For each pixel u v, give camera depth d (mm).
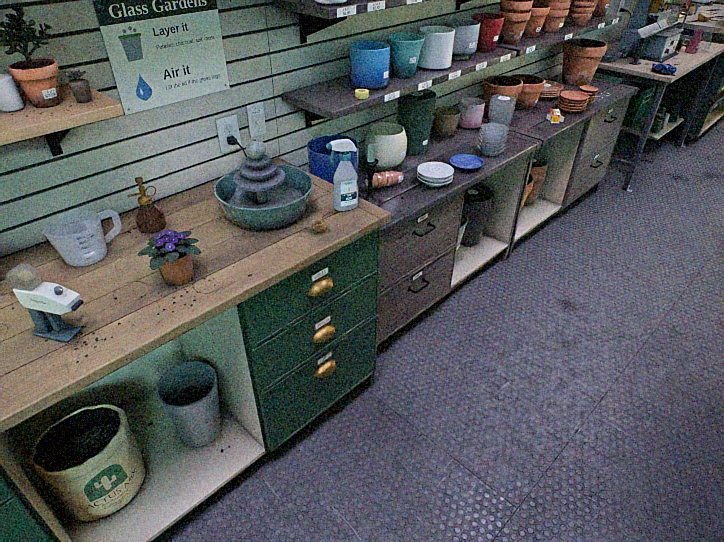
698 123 4125
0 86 1116
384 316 2139
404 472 1843
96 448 1534
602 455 1901
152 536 1542
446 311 2551
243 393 1671
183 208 1632
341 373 1891
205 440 1779
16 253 1434
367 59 1782
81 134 1413
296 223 1561
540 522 1698
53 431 1511
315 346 1688
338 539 1651
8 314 1222
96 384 1797
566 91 2792
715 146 4230
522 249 2998
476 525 1689
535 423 2015
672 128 3999
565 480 1820
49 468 1491
